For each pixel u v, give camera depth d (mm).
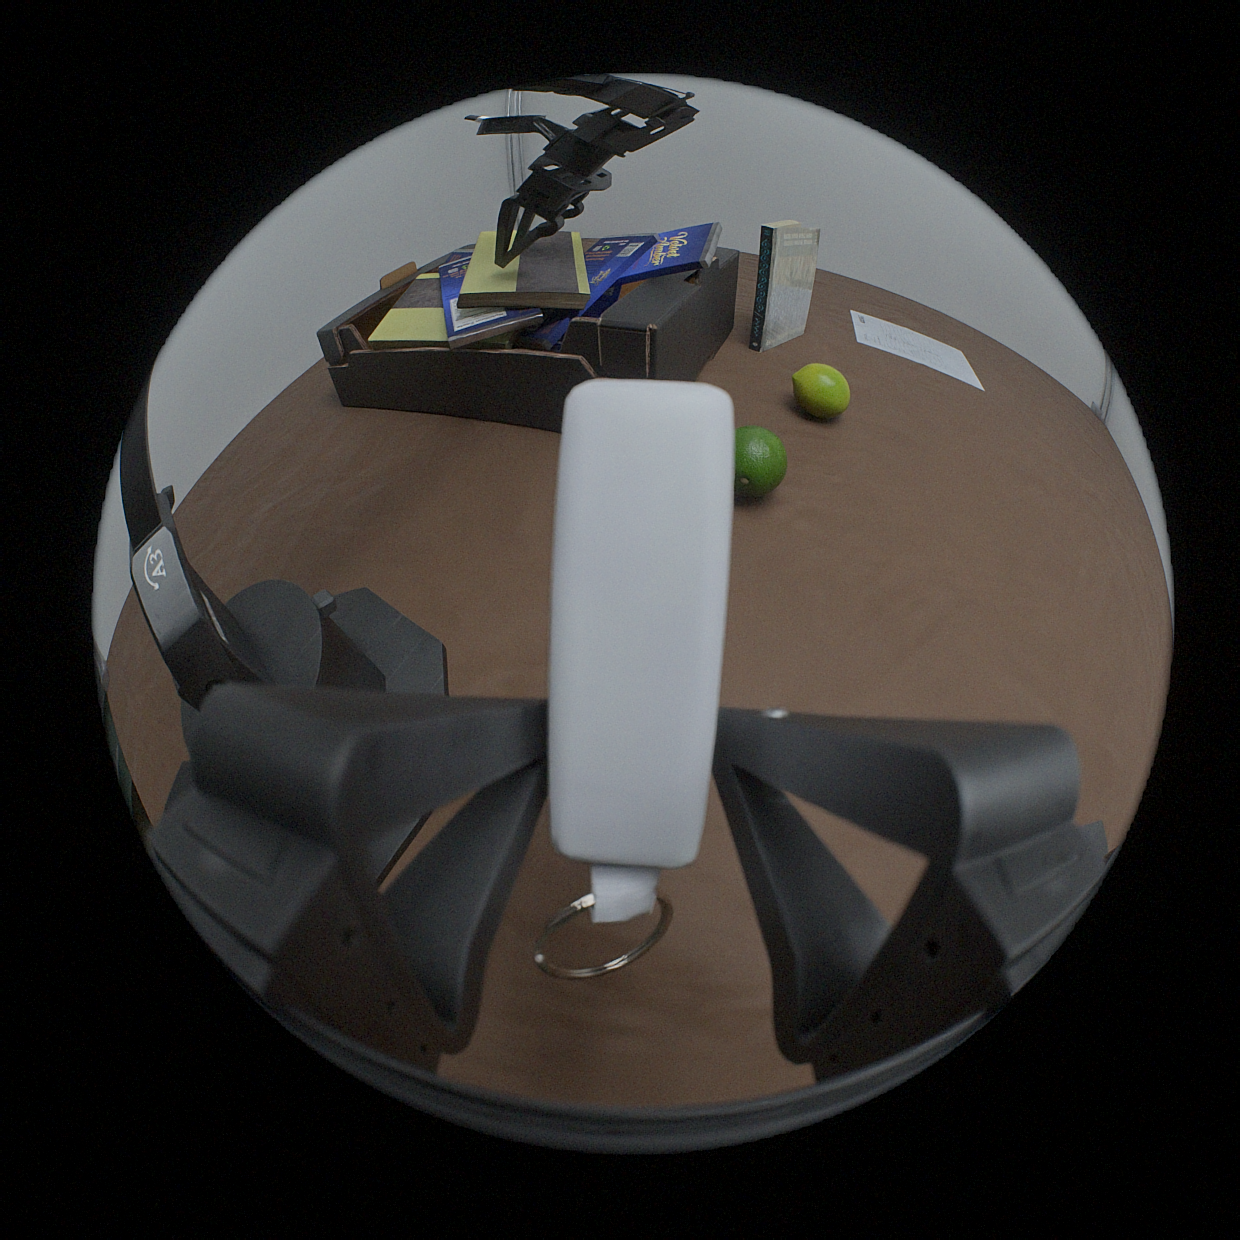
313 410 484
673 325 326
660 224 794
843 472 376
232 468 439
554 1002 179
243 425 496
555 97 475
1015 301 545
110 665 276
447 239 702
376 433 431
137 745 230
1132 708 230
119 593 315
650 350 313
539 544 335
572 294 336
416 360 381
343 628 290
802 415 421
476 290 316
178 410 348
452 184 603
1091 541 343
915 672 274
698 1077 149
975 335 647
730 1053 158
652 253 359
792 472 374
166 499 124
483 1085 140
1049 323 515
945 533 339
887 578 314
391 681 269
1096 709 241
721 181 655
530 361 349
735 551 328
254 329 424
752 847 71
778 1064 149
